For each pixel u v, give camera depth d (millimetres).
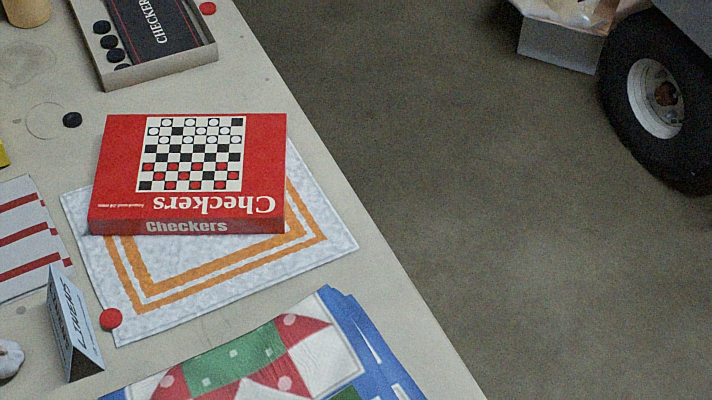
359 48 2684
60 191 1398
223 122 1428
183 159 1381
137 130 1416
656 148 2322
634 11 2506
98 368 1215
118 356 1226
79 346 1162
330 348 1166
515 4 2481
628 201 2343
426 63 2648
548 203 2337
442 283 2186
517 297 2164
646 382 2031
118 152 1388
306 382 1151
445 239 2265
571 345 2087
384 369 1167
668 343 2092
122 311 1264
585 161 2425
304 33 2721
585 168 2410
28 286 1284
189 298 1277
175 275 1301
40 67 1563
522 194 2354
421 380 1209
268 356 1180
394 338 1247
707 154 2163
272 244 1336
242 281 1295
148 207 1324
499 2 2815
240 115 1437
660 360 2065
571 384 2027
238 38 1611
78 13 1645
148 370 1214
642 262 2228
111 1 1646
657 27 2167
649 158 2358
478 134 2480
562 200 2344
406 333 1252
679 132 2229
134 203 1329
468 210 2321
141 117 1433
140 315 1260
